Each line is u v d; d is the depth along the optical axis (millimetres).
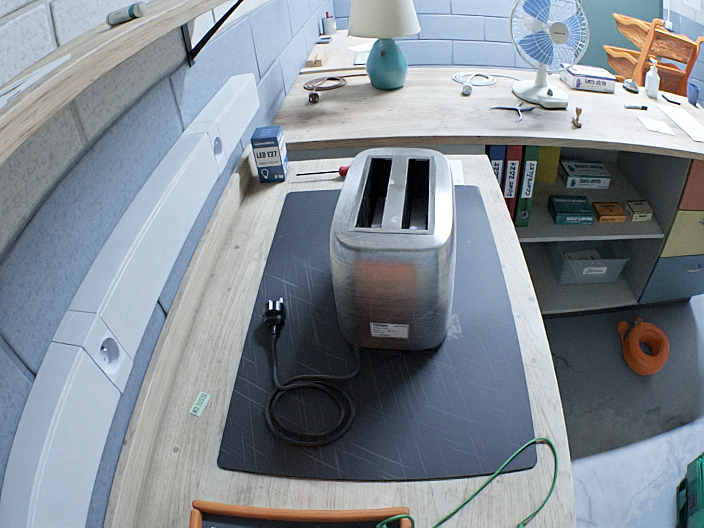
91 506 349
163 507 435
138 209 522
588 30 1065
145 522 413
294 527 337
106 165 476
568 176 1506
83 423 326
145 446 482
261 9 1112
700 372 1257
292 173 1013
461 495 431
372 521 338
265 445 510
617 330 1559
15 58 274
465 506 419
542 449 457
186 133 688
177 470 482
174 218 568
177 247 575
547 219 1408
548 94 1214
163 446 511
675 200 1175
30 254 334
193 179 629
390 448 494
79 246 422
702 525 570
